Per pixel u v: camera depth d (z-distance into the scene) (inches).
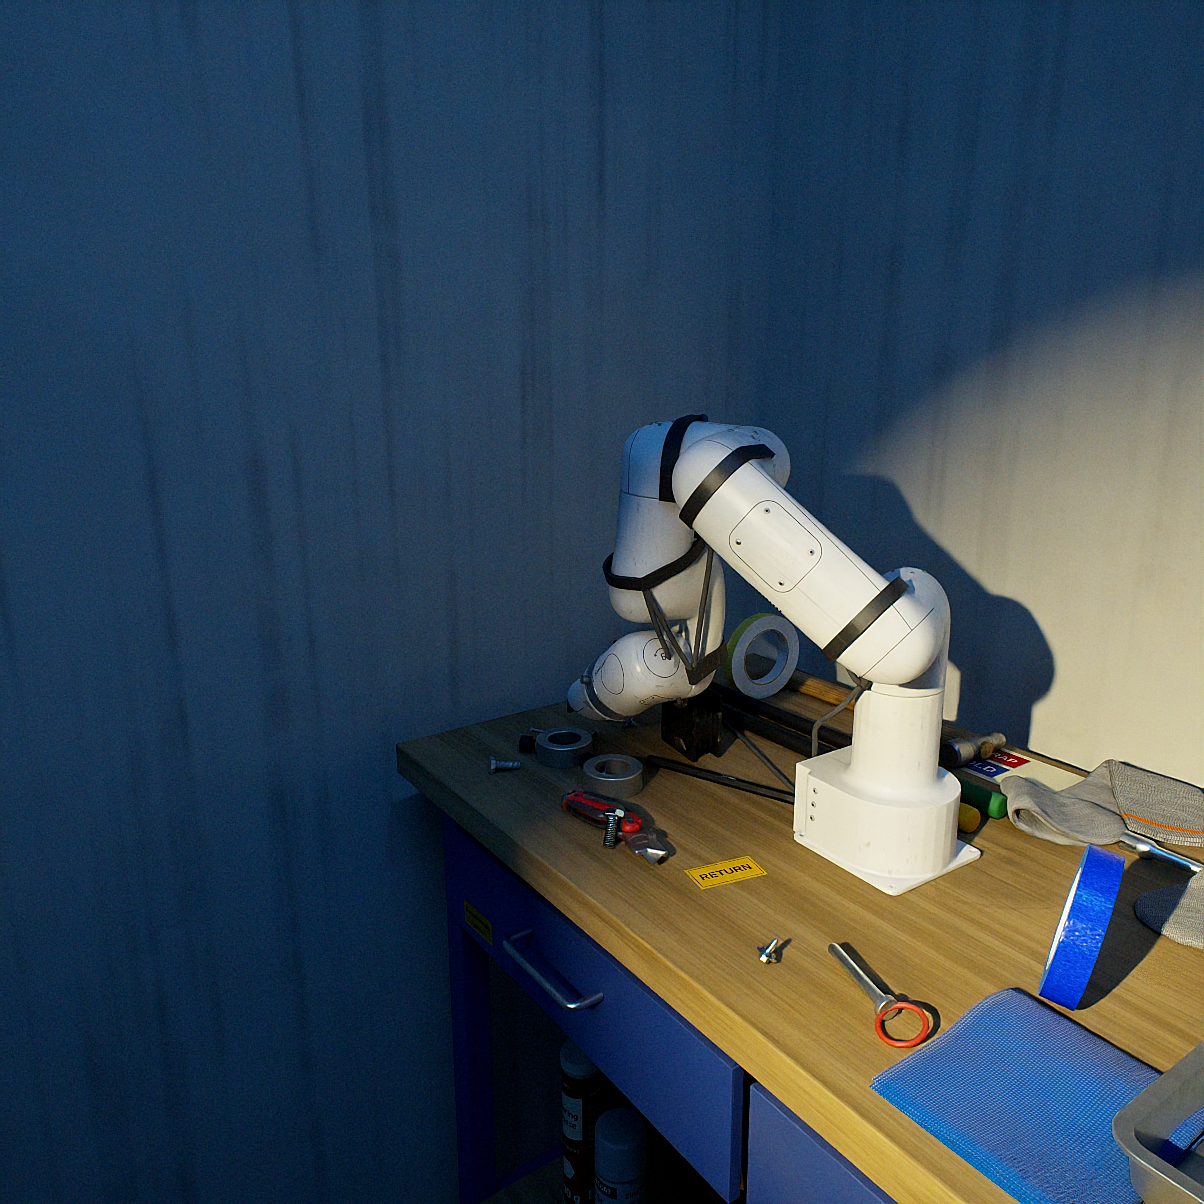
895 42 50.15
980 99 46.89
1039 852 37.67
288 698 47.14
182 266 40.65
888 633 30.61
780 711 49.76
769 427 61.30
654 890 35.04
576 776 44.17
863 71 51.93
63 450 39.53
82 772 42.47
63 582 40.51
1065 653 47.49
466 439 49.80
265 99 41.21
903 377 52.63
